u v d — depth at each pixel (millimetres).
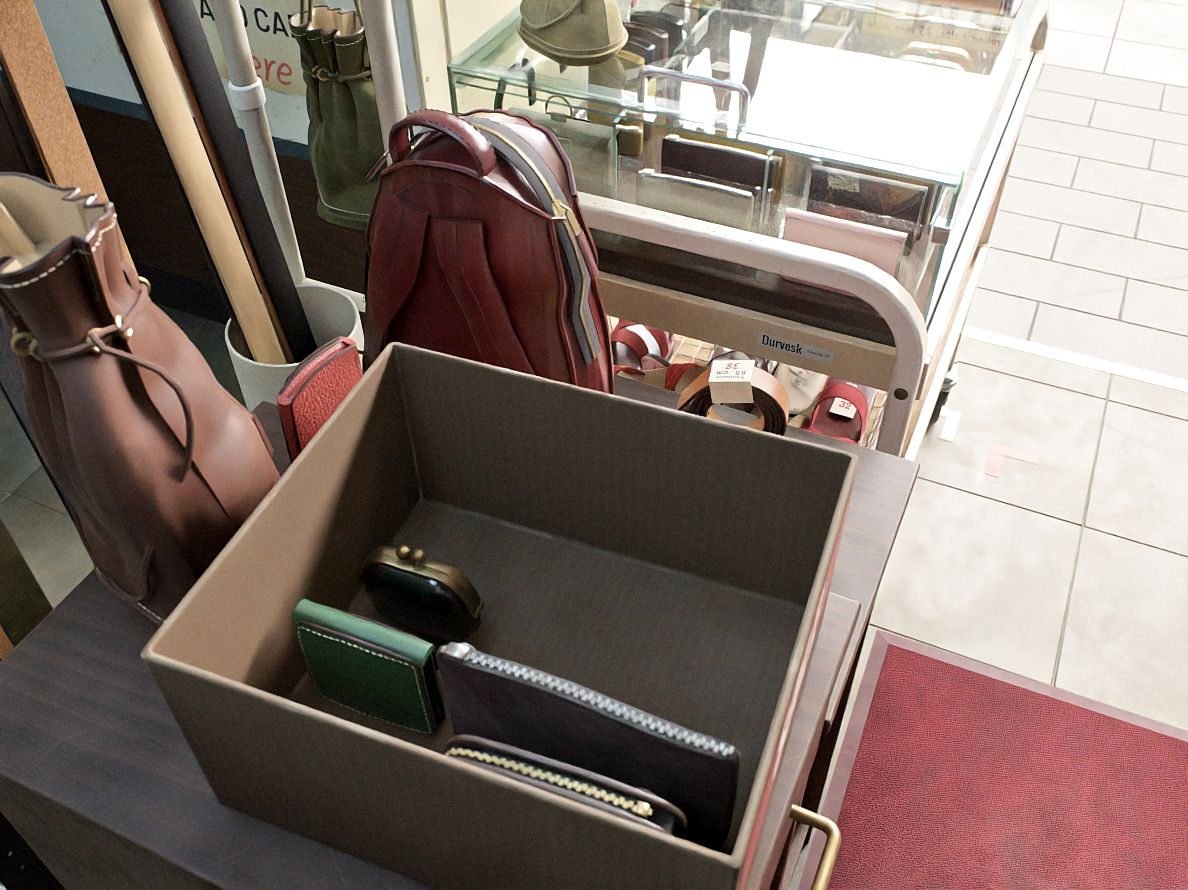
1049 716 1511
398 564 592
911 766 1460
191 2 830
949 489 1827
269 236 959
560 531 680
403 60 1563
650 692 603
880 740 1489
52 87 674
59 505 1838
